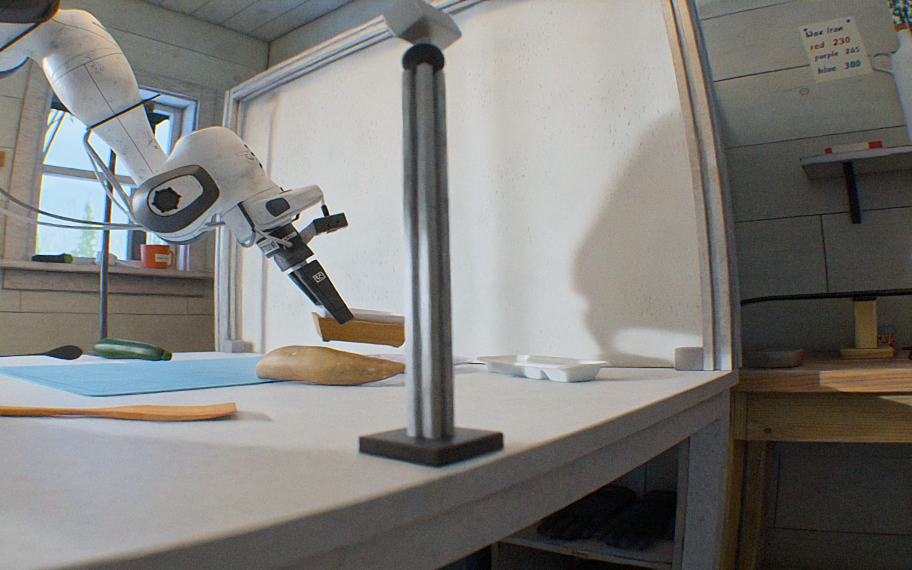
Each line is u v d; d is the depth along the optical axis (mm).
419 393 339
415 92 357
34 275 1629
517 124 1035
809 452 1096
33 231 1696
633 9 895
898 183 1017
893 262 1022
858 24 1057
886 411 690
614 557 990
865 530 993
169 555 175
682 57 786
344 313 746
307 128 1414
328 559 237
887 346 867
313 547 221
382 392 637
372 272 1228
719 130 801
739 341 772
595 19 934
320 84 1393
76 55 656
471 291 1084
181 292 2033
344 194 1300
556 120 981
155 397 563
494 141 1053
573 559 1388
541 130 1004
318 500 238
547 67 997
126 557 164
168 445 339
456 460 308
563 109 971
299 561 226
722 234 743
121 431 375
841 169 1037
